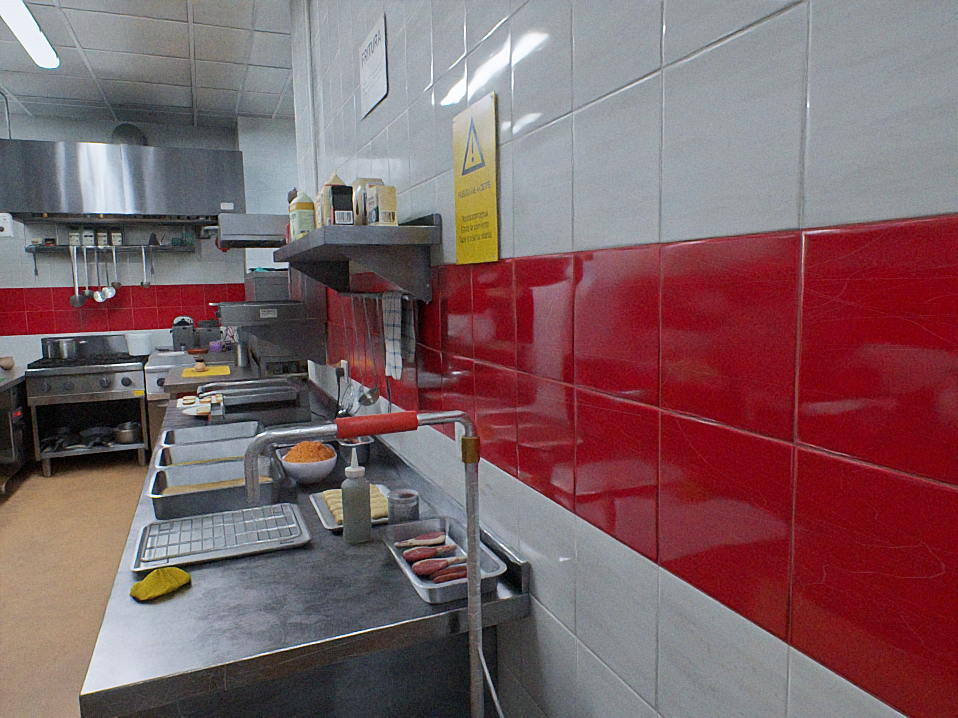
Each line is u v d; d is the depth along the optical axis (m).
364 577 1.243
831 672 0.598
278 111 5.462
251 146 5.655
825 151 0.568
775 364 0.633
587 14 0.890
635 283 0.830
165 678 0.941
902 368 0.517
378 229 1.421
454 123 1.344
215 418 2.397
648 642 0.853
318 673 1.184
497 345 1.236
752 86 0.637
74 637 2.725
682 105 0.729
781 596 0.644
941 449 0.494
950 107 0.472
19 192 4.611
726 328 0.689
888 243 0.521
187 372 4.831
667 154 0.757
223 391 2.424
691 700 0.781
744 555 0.686
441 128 1.438
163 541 1.439
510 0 1.096
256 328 2.869
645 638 0.859
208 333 5.624
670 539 0.798
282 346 2.919
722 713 0.733
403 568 1.188
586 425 0.960
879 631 0.550
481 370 1.316
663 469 0.802
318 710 1.190
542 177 1.034
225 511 1.627
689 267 0.736
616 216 0.858
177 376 4.647
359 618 1.090
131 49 3.977
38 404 4.990
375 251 1.499
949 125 0.474
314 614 1.107
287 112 5.500
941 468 0.495
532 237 1.078
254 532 1.434
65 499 4.536
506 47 1.120
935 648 0.507
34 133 5.438
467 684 1.305
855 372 0.555
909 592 0.524
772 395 0.639
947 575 0.495
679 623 0.793
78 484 4.881
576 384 0.978
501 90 1.149
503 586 1.193
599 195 0.891
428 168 1.536
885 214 0.522
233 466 1.846
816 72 0.571
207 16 3.520
